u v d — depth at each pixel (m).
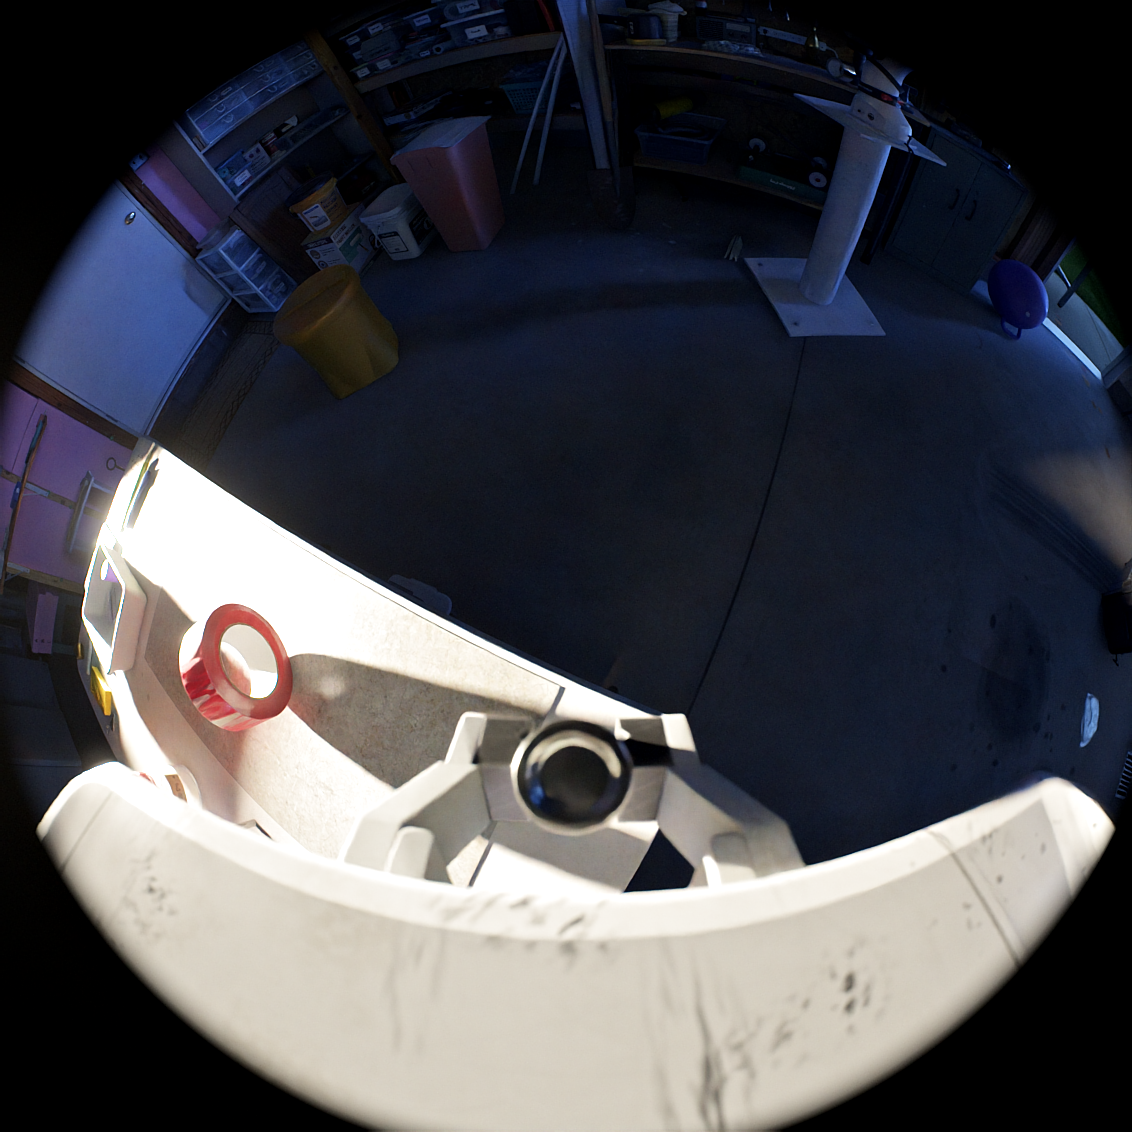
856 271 1.252
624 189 1.293
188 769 0.384
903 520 1.026
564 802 0.057
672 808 0.071
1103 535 0.818
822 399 1.145
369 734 0.362
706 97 1.125
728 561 1.082
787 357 1.194
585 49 0.742
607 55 0.756
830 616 1.008
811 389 1.158
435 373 1.363
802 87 0.617
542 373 1.294
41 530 0.867
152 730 0.408
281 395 1.497
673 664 1.045
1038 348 1.047
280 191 1.164
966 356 1.102
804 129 1.072
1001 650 0.875
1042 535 0.909
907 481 1.048
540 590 1.135
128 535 0.511
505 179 1.683
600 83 0.858
